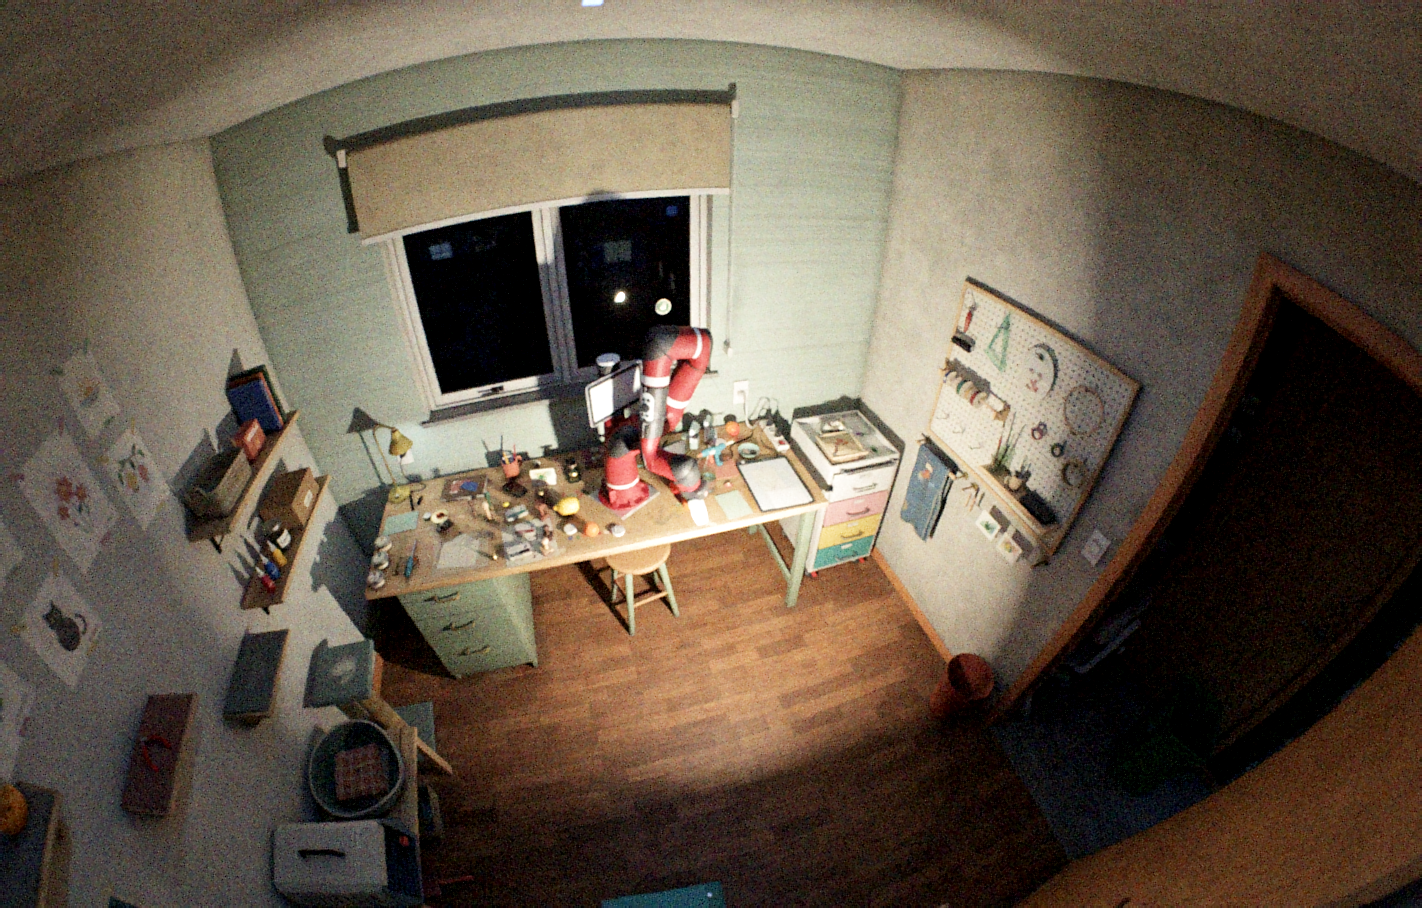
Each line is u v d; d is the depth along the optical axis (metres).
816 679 2.185
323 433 1.804
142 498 0.768
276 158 1.091
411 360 1.802
